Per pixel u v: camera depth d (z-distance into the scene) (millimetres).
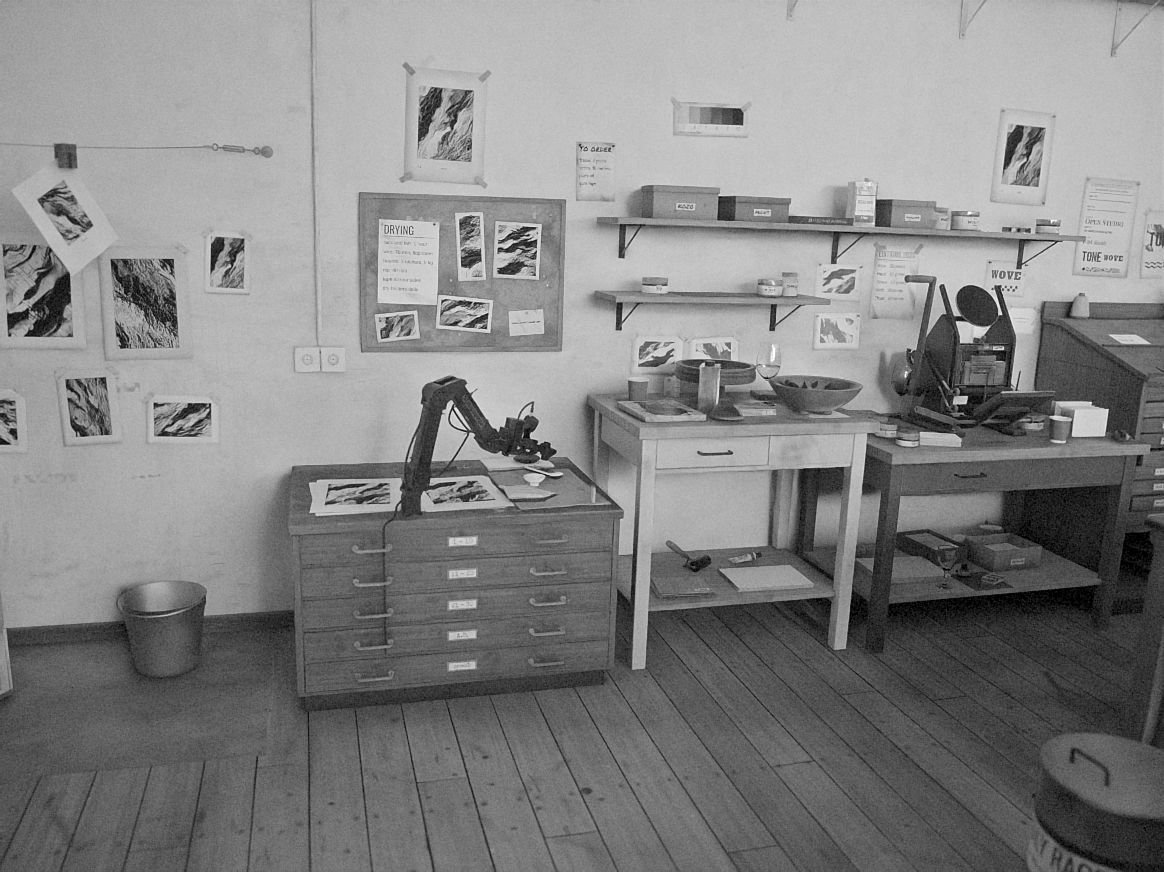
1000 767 2784
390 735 2865
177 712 2945
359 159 3323
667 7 3485
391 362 3502
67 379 3226
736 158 3676
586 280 3626
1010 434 3696
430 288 3467
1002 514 4367
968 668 3426
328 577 2865
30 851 2268
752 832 2455
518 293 3555
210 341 3323
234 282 3297
